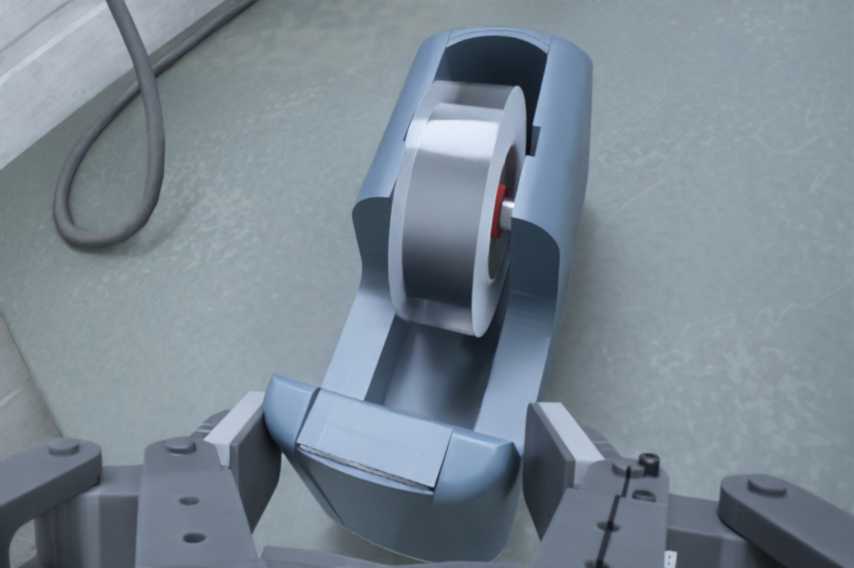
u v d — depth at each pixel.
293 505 0.186
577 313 0.193
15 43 0.321
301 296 0.229
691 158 0.212
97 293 0.260
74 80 0.352
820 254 0.177
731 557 0.074
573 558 0.056
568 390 0.180
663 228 0.200
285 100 0.295
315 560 0.070
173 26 0.372
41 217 0.300
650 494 0.076
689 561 0.077
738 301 0.178
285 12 0.338
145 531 0.063
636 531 0.060
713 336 0.175
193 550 0.060
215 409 0.213
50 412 0.233
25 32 0.320
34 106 0.345
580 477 0.095
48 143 0.334
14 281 0.280
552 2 0.281
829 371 0.158
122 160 0.306
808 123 0.204
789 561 0.066
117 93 0.341
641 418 0.169
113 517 0.094
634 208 0.208
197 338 0.232
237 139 0.289
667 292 0.187
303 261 0.238
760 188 0.196
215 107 0.307
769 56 0.226
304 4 0.337
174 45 0.352
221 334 0.230
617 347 0.183
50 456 0.096
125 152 0.309
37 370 0.246
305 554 0.071
